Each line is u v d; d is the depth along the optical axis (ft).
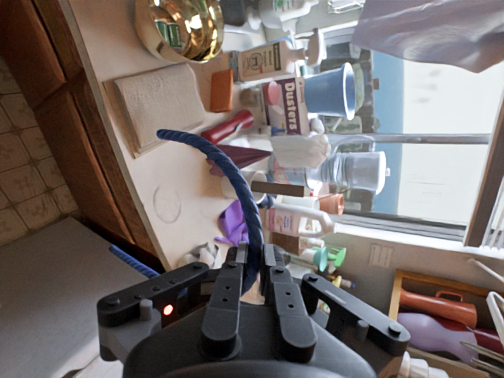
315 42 1.770
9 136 2.843
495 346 2.375
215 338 0.210
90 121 1.618
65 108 1.837
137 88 1.415
